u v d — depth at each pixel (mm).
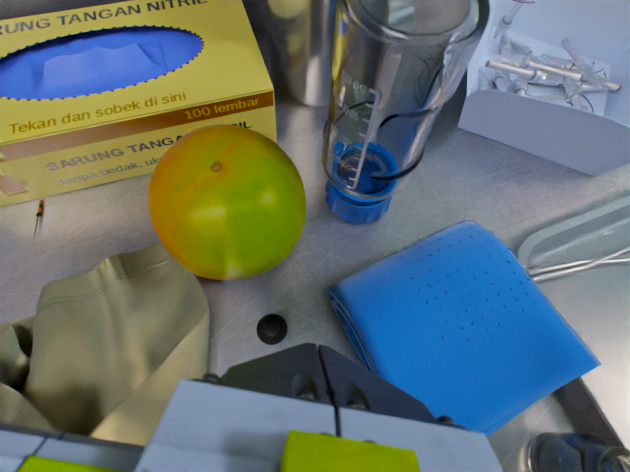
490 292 258
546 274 290
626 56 384
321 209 315
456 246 273
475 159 345
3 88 281
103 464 88
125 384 251
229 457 85
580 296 295
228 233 214
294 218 234
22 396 220
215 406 98
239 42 300
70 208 304
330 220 312
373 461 80
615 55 395
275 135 328
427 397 238
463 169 340
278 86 364
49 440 91
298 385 125
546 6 386
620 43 386
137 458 91
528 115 309
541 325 254
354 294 250
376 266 270
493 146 352
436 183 332
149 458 81
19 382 243
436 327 247
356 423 103
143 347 255
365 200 275
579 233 311
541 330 253
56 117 261
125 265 272
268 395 105
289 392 113
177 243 223
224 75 284
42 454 87
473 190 331
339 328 276
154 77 290
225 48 296
